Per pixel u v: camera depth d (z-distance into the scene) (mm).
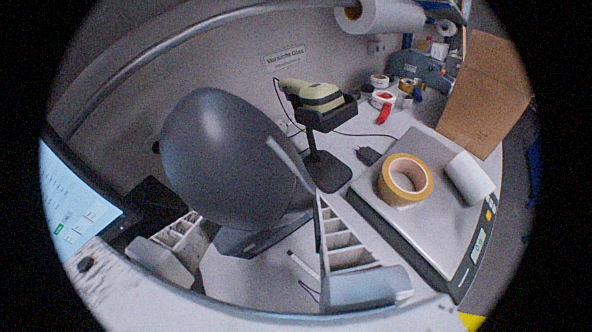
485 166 247
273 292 231
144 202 224
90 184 79
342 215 314
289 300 215
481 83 182
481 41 119
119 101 247
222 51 356
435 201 208
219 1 253
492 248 454
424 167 216
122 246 149
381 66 786
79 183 68
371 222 285
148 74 268
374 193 261
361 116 538
